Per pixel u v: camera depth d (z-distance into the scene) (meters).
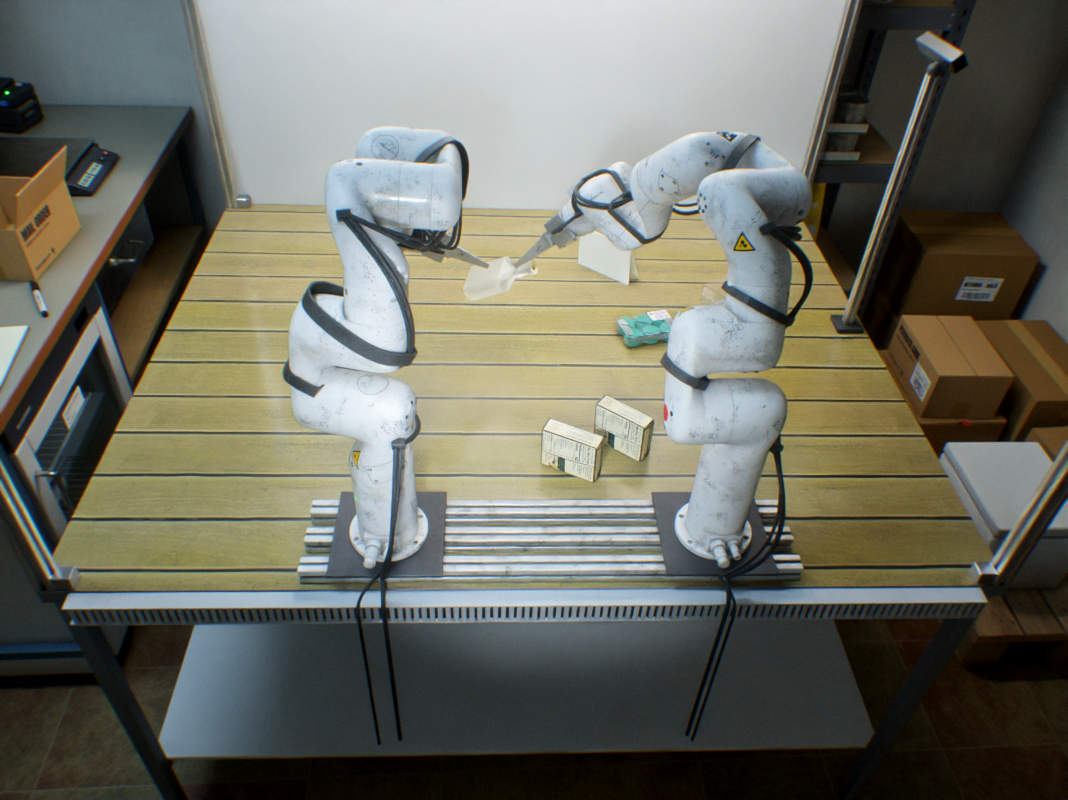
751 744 1.805
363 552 1.319
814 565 1.396
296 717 1.808
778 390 1.195
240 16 1.939
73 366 1.837
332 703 1.836
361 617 1.321
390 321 1.092
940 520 1.485
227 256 2.044
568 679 1.904
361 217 1.039
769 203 1.132
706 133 1.216
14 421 1.596
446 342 1.819
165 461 1.514
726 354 1.138
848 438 1.638
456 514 1.413
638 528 1.401
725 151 1.206
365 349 1.098
